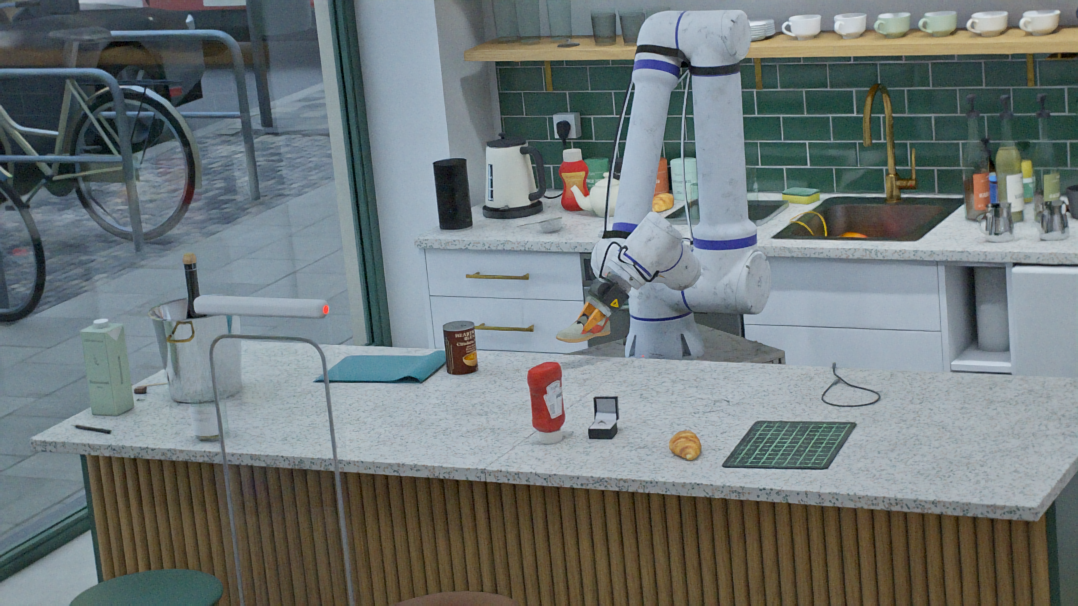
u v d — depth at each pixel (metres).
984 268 6.863
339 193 7.891
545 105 7.832
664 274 6.035
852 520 5.160
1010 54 6.943
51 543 6.446
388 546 5.675
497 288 7.386
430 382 5.981
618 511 5.398
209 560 5.909
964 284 6.932
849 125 7.415
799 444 5.281
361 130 7.751
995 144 7.240
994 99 7.207
